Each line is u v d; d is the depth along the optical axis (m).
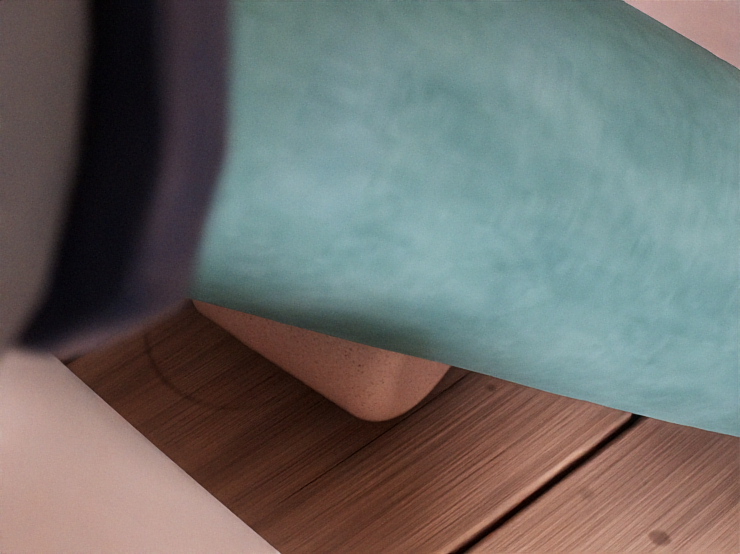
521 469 0.398
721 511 0.385
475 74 0.213
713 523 0.383
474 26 0.214
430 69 0.207
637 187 0.238
